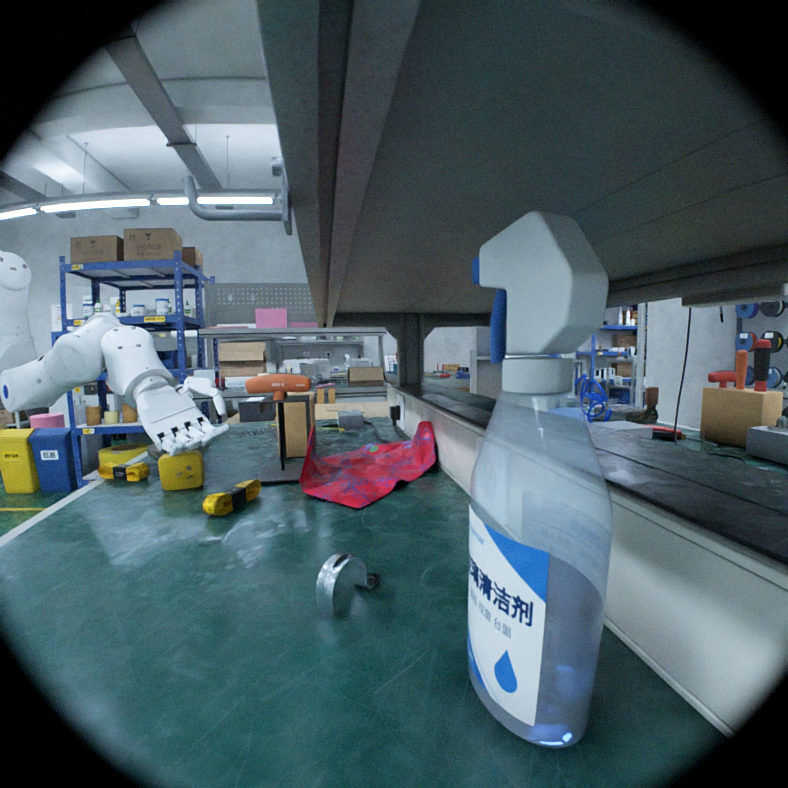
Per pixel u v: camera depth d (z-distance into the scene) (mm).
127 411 2964
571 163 252
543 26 133
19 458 2760
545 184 288
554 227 173
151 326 3240
